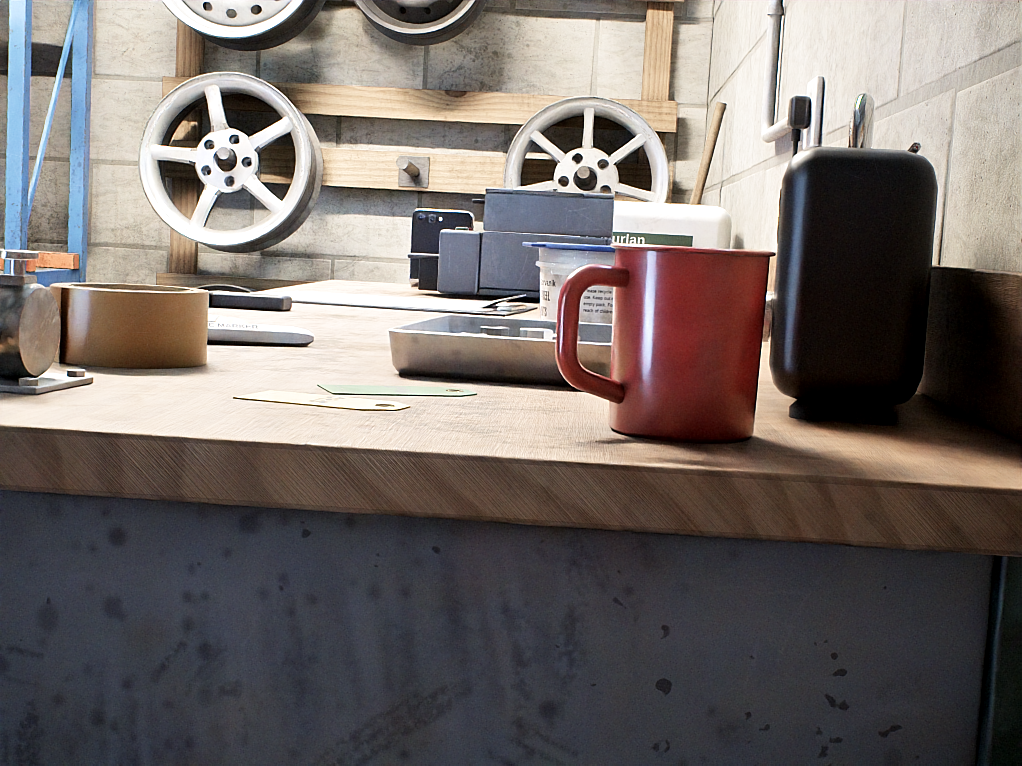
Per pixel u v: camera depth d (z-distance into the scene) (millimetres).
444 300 1978
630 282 755
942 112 1160
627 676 709
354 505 676
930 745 702
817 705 704
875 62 1477
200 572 717
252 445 677
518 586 708
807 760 707
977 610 695
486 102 4006
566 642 709
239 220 4145
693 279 738
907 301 847
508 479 671
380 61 4079
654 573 703
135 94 4129
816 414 875
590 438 745
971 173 1061
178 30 4072
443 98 4013
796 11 2158
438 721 716
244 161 3894
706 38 4017
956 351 971
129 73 4125
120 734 727
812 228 852
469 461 671
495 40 4053
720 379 746
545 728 713
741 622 703
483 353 990
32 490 686
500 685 713
